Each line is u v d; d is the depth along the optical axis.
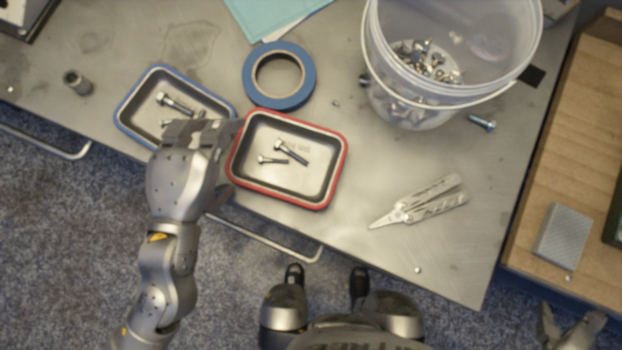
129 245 1.464
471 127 0.621
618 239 0.646
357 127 0.621
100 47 0.654
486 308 1.412
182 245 0.434
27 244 1.466
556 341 0.658
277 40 0.631
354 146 0.614
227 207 1.496
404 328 0.734
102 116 0.626
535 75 0.641
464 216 0.589
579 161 0.711
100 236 1.472
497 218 0.589
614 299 0.658
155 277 0.431
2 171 1.529
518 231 0.684
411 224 0.587
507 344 1.385
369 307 0.892
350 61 0.647
